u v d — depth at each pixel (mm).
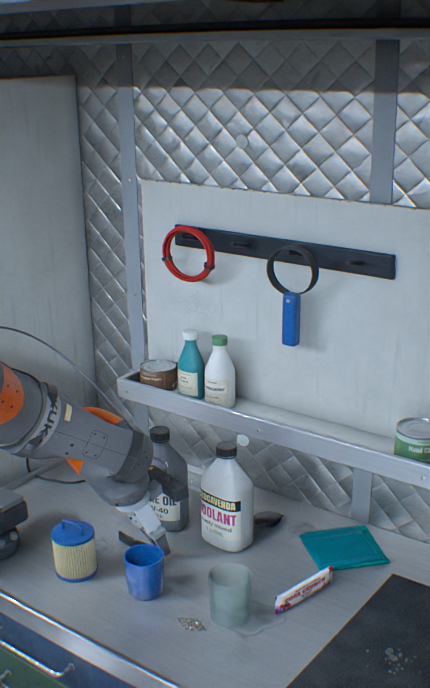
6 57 1936
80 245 1954
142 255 1877
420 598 1486
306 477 1800
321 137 1517
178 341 1874
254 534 1706
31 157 1773
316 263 1548
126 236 1885
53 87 1777
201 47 1606
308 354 1672
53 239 1880
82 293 1996
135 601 1496
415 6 1333
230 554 1638
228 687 1282
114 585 1543
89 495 1863
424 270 1463
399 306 1516
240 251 1676
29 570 1588
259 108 1574
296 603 1480
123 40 1494
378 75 1410
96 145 1854
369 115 1447
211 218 1708
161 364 1864
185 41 1563
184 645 1380
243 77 1573
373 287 1536
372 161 1470
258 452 1859
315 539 1670
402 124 1416
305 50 1478
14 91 1695
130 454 1408
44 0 535
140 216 1843
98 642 1369
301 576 1565
